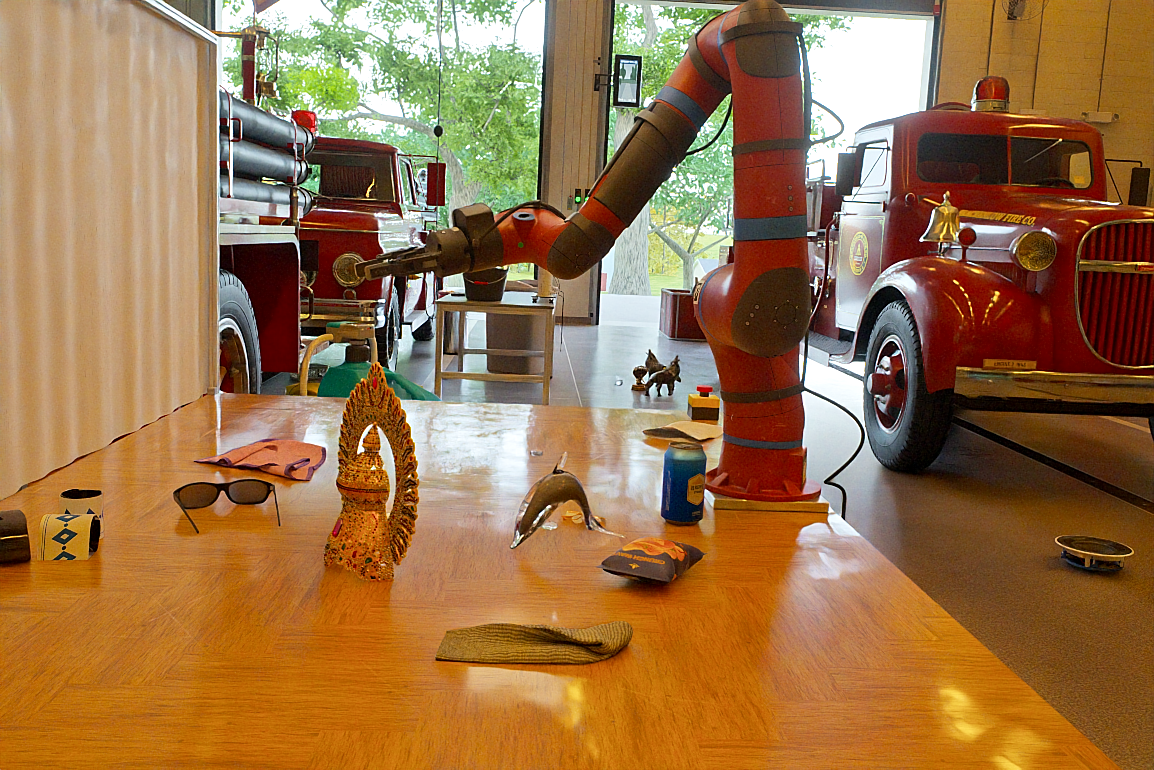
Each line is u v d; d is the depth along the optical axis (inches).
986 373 197.65
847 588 53.27
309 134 214.08
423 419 94.71
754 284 59.93
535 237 66.22
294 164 199.17
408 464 49.36
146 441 80.10
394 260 63.76
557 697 39.18
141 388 85.21
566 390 322.81
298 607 47.09
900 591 53.19
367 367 158.73
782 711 38.89
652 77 1212.73
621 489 71.93
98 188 74.64
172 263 91.85
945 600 144.62
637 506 67.58
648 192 64.67
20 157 63.48
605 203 63.87
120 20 77.83
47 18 66.19
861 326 254.88
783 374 68.62
